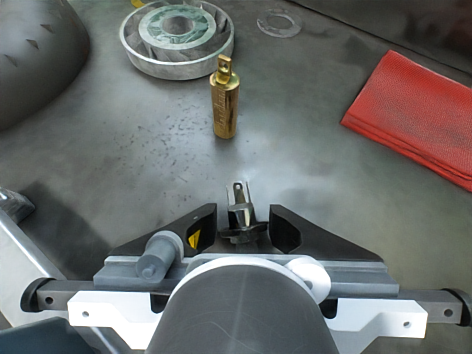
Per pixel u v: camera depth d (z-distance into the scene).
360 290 0.083
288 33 0.319
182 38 0.263
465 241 0.192
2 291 0.123
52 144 0.219
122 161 0.213
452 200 0.210
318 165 0.222
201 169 0.213
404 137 0.231
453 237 0.194
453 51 0.292
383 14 0.308
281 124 0.244
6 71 0.205
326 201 0.204
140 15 0.290
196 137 0.231
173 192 0.201
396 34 0.315
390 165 0.226
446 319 0.082
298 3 0.364
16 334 0.082
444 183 0.219
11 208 0.169
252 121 0.244
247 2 0.361
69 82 0.256
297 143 0.233
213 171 0.213
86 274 0.167
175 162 0.216
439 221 0.200
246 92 0.265
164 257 0.082
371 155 0.230
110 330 0.124
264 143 0.231
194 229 0.135
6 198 0.163
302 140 0.235
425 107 0.257
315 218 0.196
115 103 0.247
